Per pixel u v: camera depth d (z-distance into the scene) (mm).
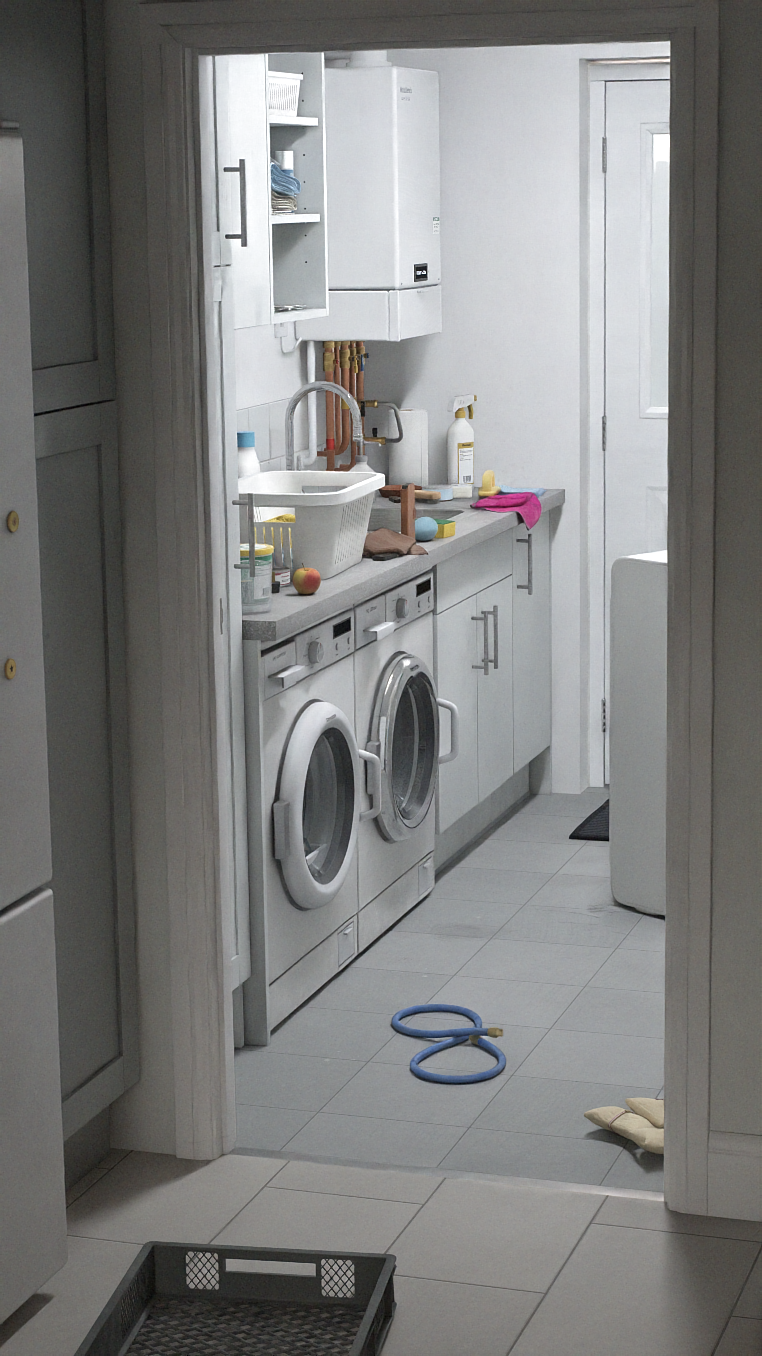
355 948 5955
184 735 4616
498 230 7353
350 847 5744
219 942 4718
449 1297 4162
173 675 4601
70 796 4429
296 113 6163
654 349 7387
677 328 4214
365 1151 4798
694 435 4230
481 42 4264
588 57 7183
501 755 7039
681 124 4151
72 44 4304
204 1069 4734
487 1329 4044
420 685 6232
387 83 6811
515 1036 5434
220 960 4724
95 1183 4663
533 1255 4321
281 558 5732
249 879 5336
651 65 7233
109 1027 4630
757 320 4179
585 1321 4067
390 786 5994
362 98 6839
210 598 4598
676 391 4233
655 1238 4383
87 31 4339
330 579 5762
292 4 4308
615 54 7159
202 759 4630
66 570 4374
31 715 3988
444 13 4231
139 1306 4080
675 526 4275
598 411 7461
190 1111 4751
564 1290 4182
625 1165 4711
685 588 4282
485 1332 4033
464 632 6645
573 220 7280
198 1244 4158
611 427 7459
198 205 4470
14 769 3940
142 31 4398
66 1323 4087
